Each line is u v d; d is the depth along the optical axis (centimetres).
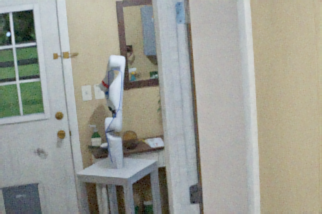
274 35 141.3
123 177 369.2
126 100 454.1
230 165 250.3
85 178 383.3
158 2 236.6
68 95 440.9
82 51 439.3
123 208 468.5
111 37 442.9
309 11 122.3
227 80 243.3
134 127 459.4
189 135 249.1
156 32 242.7
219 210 253.1
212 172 249.2
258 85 154.7
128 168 387.8
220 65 241.6
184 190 251.6
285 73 138.4
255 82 156.4
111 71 404.2
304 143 133.4
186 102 246.2
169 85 243.2
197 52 238.7
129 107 455.7
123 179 369.3
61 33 431.7
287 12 132.9
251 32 154.0
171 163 249.7
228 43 240.6
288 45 134.9
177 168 250.3
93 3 435.1
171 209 256.9
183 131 246.9
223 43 240.2
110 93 389.2
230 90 244.3
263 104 153.2
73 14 432.8
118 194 465.5
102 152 428.1
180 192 252.5
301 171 136.5
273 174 152.3
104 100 449.9
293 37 131.9
